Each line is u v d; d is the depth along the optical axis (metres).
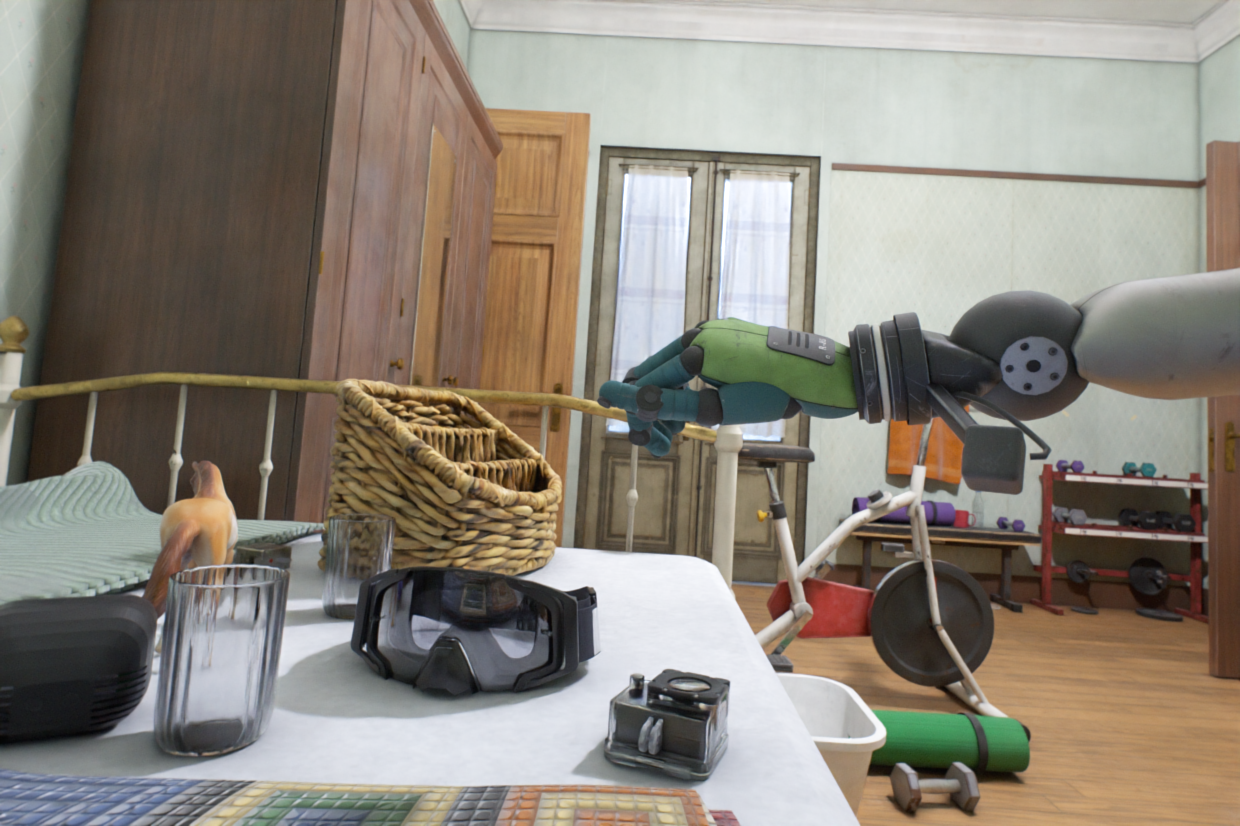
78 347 1.457
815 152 4.378
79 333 1.459
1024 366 0.357
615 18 4.413
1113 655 3.075
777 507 2.287
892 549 2.293
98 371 1.452
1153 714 2.355
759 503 4.250
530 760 0.428
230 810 0.310
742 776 0.416
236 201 1.477
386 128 1.771
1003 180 4.340
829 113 4.397
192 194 1.480
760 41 4.426
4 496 0.937
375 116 1.700
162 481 1.430
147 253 1.471
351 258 1.610
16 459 1.434
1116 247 4.292
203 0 1.515
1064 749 2.019
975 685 2.221
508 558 0.930
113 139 1.493
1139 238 4.294
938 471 4.096
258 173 1.481
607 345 4.347
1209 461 2.921
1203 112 4.313
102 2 1.519
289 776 0.387
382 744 0.433
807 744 0.482
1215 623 2.844
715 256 4.380
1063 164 4.342
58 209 1.499
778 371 0.391
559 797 0.339
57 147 1.487
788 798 0.393
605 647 0.663
